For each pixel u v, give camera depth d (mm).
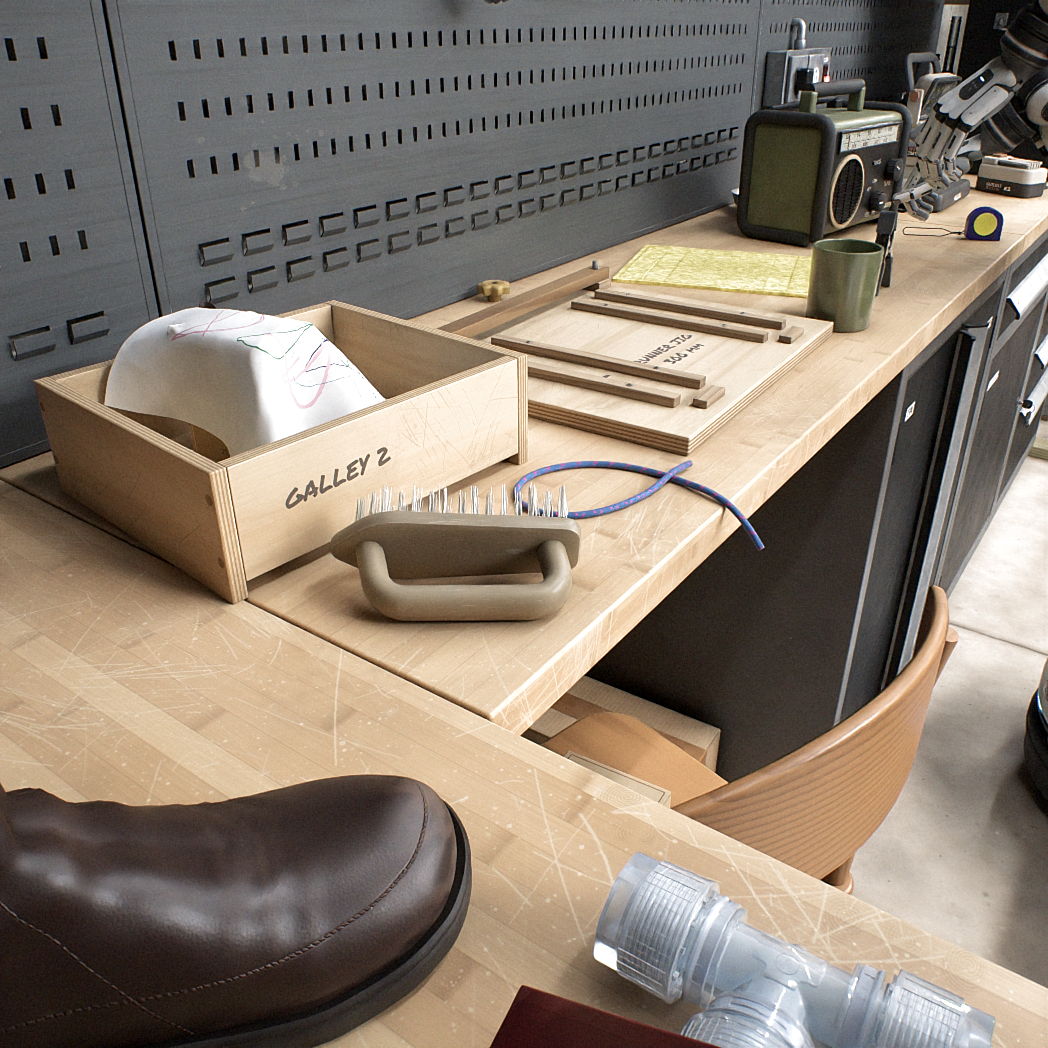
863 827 735
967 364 1376
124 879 311
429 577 628
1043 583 2363
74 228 782
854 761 670
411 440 682
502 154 1218
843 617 1341
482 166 1192
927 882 1552
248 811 374
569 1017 237
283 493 608
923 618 878
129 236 825
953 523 1918
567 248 1404
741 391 889
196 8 815
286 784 465
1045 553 2494
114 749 487
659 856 424
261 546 608
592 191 1406
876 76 2336
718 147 1722
